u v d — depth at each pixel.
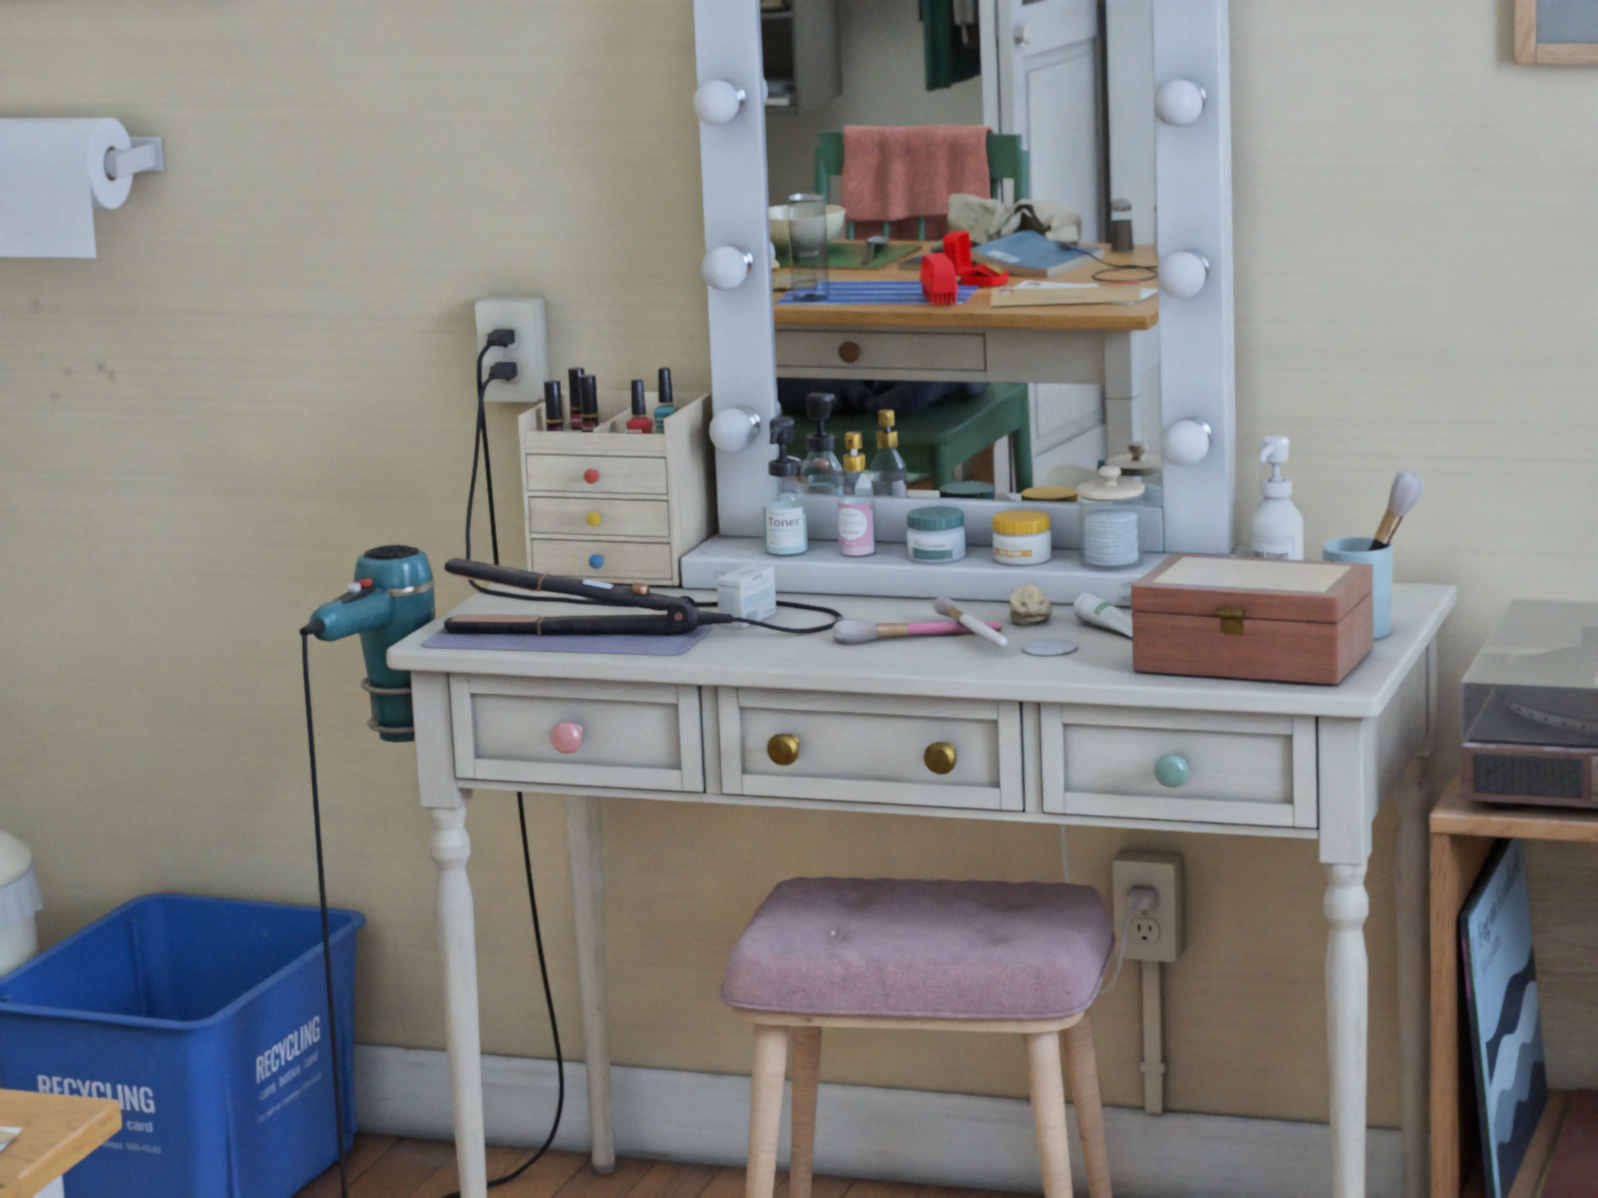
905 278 4.330
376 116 4.573
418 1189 4.716
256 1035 4.574
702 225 4.477
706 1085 4.734
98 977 4.798
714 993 4.713
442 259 4.591
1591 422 4.209
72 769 4.922
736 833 4.651
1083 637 4.121
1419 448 4.276
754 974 4.140
